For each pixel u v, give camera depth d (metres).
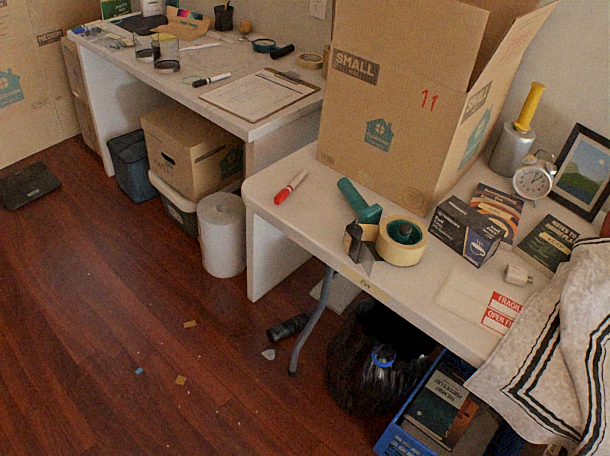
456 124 0.781
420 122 0.830
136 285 1.636
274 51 1.432
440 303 0.777
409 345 1.480
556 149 1.086
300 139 1.298
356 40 0.825
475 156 1.098
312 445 1.252
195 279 1.689
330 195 0.982
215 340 1.496
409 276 0.821
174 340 1.478
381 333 1.576
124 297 1.588
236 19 1.675
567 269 0.806
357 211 0.898
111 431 1.209
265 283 1.626
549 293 0.770
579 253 0.782
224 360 1.442
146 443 1.199
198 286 1.665
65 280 1.612
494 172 1.125
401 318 1.521
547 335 0.729
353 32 0.818
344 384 1.265
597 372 0.662
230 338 1.509
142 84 1.980
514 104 1.110
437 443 1.230
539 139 1.107
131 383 1.338
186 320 1.545
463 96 0.742
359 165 0.993
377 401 1.242
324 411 1.339
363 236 0.863
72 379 1.316
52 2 1.931
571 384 0.657
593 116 0.973
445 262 0.857
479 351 0.706
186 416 1.280
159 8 1.739
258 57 1.451
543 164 0.971
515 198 1.012
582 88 0.960
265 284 1.630
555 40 0.949
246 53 1.471
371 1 0.754
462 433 1.233
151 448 1.190
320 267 1.799
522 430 0.684
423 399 1.296
